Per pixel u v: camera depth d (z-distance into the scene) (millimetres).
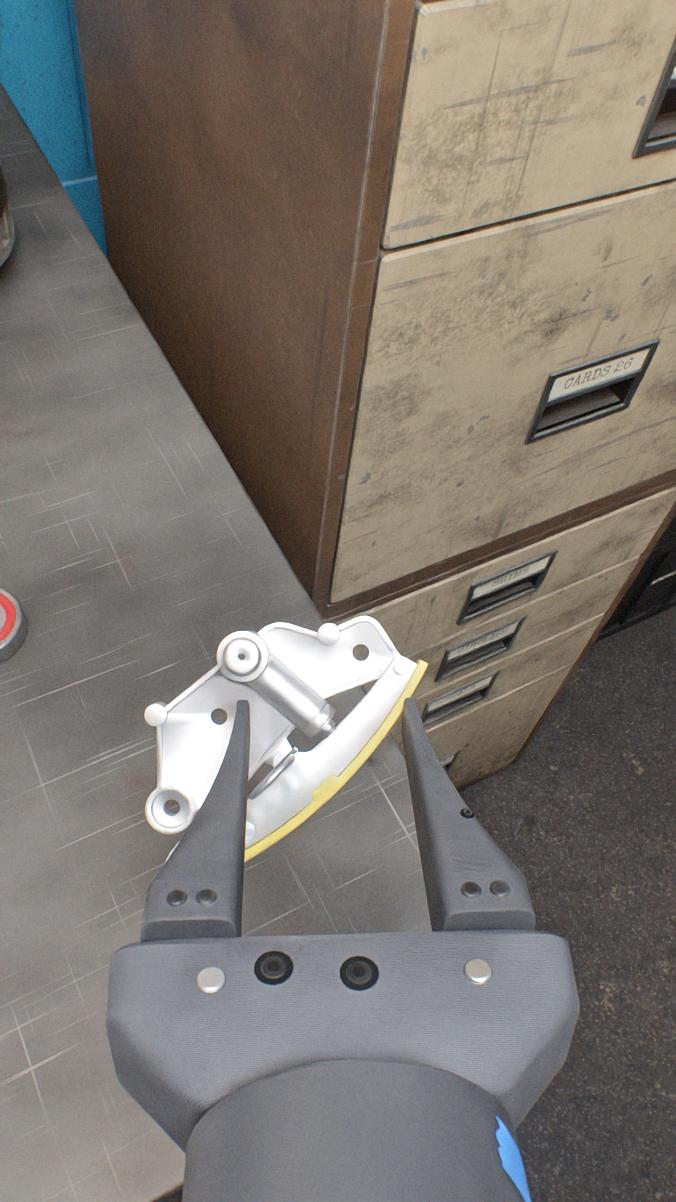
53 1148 387
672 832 1373
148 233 717
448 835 228
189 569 555
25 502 571
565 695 1484
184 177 598
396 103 375
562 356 580
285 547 690
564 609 958
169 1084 173
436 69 370
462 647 899
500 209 450
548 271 507
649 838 1364
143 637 527
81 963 428
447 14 352
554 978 191
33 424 606
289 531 668
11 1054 405
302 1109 151
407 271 453
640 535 896
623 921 1292
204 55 500
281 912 450
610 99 428
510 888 214
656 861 1345
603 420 674
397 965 192
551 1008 186
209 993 186
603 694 1492
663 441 752
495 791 1381
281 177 470
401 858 471
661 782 1416
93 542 559
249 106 473
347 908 454
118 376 638
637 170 476
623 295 560
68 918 439
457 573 763
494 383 567
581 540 834
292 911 451
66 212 732
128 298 683
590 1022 1214
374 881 463
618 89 425
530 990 188
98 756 485
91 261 702
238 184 523
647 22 402
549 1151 1126
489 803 1370
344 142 401
